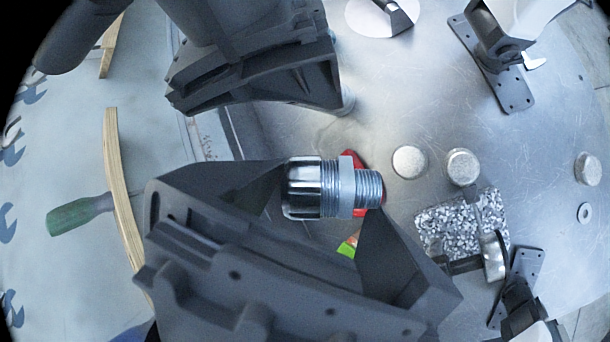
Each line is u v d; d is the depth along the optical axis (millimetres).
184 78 79
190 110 105
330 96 145
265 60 92
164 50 267
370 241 113
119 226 167
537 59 168
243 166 74
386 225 104
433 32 247
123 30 158
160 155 263
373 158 377
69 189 123
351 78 343
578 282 229
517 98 219
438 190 342
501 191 289
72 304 100
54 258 91
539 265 271
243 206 72
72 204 108
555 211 242
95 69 132
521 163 258
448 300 66
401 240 88
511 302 277
